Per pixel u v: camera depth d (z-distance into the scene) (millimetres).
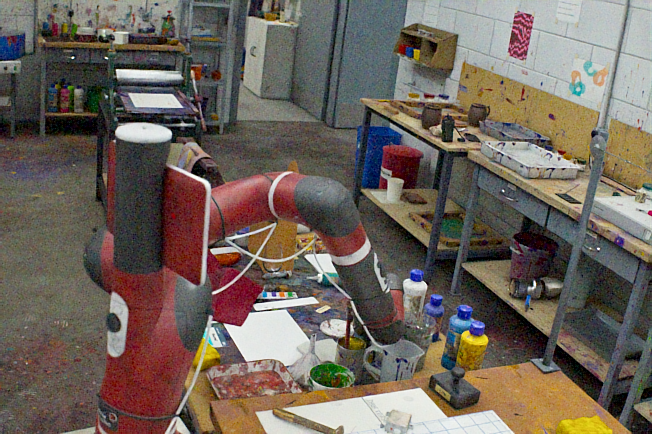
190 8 6441
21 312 3407
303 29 8433
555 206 3295
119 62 6246
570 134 4114
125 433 1167
